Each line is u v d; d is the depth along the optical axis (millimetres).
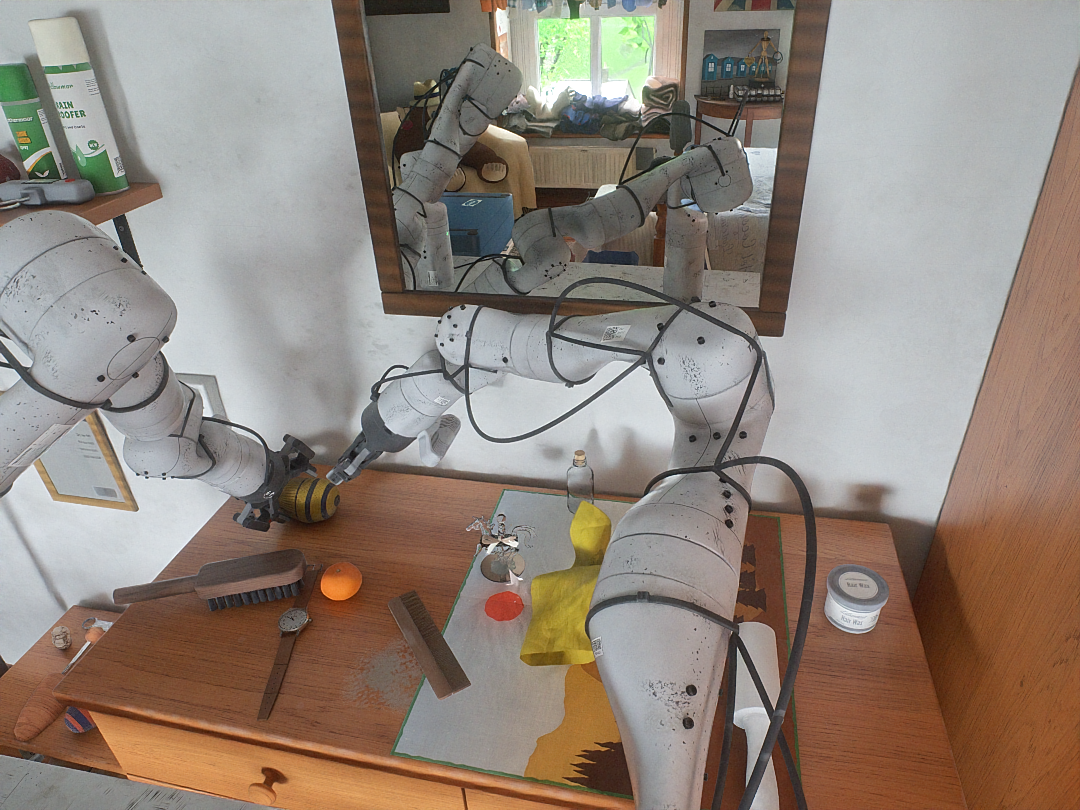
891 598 898
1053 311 719
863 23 737
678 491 497
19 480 1434
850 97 775
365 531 1045
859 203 829
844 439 991
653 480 543
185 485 1331
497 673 823
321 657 852
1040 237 759
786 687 291
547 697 793
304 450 1014
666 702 389
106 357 454
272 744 767
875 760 715
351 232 988
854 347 920
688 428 607
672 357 568
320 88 893
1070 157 705
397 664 839
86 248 453
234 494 895
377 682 818
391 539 1029
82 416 485
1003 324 838
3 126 1017
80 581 1573
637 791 377
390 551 1007
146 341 473
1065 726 631
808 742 735
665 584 432
